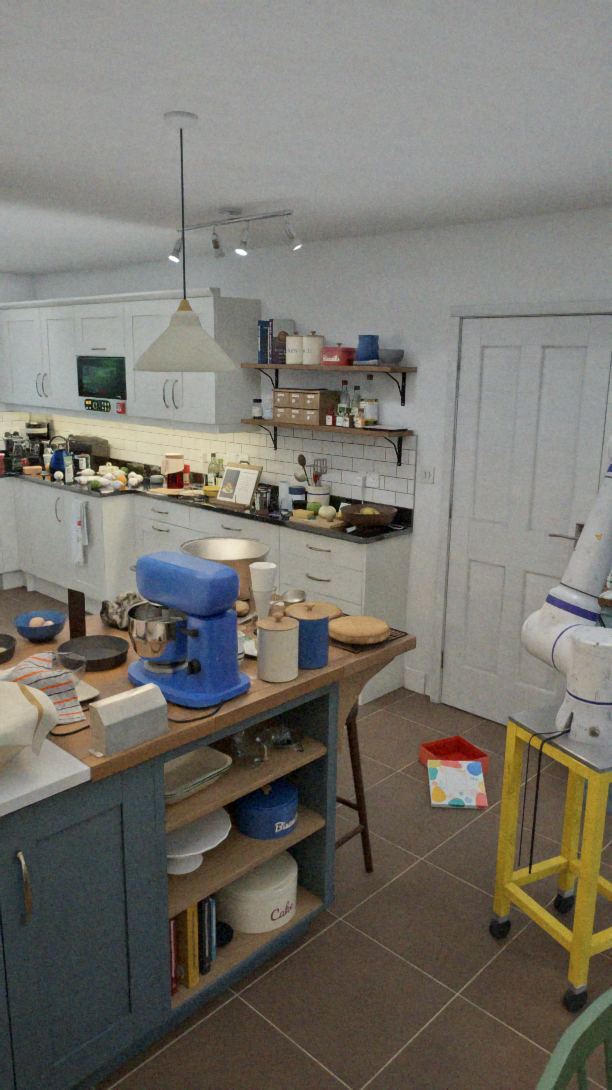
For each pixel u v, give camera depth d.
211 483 5.189
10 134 2.314
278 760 2.277
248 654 2.324
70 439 6.077
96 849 1.803
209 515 4.826
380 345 4.188
